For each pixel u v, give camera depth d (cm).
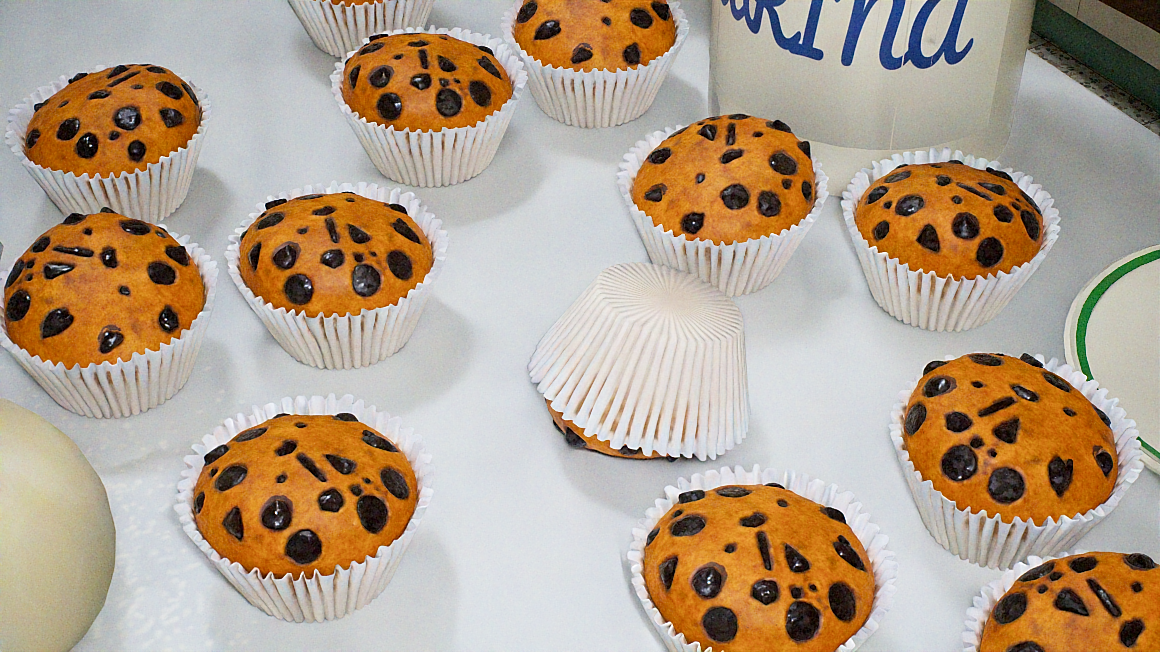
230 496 52.6
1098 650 48.5
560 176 73.1
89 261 60.7
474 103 69.8
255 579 52.6
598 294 58.8
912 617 55.6
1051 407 55.8
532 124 75.9
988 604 51.5
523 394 63.2
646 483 59.9
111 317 59.8
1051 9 227.3
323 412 57.8
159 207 70.1
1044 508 54.2
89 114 67.8
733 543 50.8
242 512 52.1
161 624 55.2
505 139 75.1
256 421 57.3
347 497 52.6
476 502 59.2
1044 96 77.7
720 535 51.1
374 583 54.5
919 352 65.0
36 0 83.5
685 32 74.4
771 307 66.8
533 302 67.0
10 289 60.8
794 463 60.6
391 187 72.5
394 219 63.7
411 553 57.5
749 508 52.4
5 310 60.7
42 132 68.2
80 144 67.0
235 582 53.7
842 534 52.7
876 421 62.2
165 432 61.7
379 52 70.6
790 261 68.9
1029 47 228.4
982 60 68.7
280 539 51.8
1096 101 77.4
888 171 68.1
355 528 52.4
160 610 55.6
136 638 54.8
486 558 57.3
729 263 64.9
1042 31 230.1
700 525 51.6
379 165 72.6
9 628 51.0
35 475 53.0
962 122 70.3
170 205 70.4
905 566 57.1
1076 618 49.2
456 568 57.0
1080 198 72.1
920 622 55.4
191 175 71.0
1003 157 74.2
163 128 67.7
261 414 57.3
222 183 72.6
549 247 69.5
